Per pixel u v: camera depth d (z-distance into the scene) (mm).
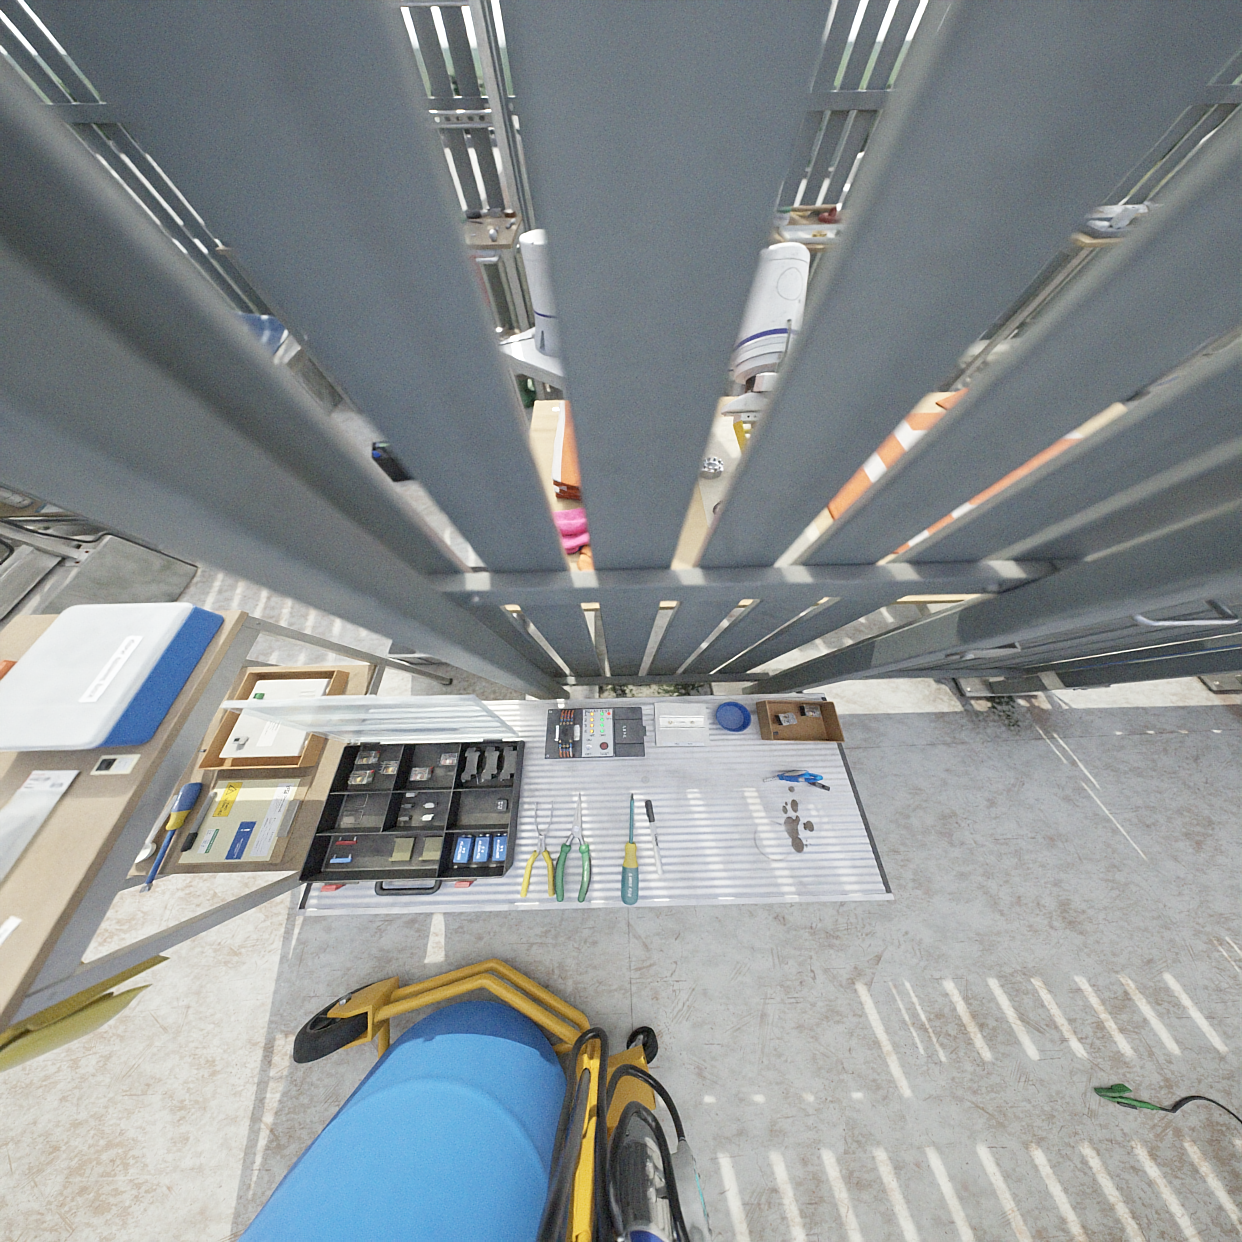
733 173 110
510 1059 678
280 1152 760
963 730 1195
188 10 83
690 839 646
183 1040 845
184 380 169
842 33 1334
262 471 177
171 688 491
